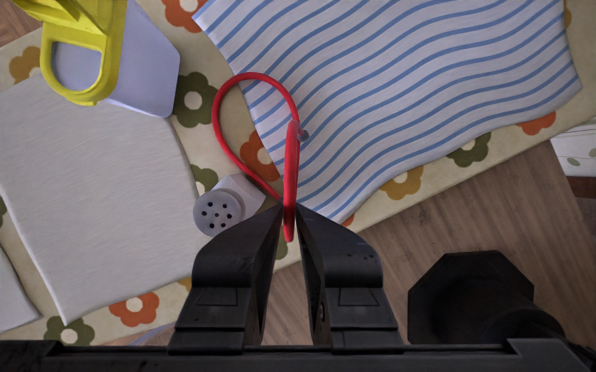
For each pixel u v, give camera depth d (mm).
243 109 258
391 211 280
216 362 53
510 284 346
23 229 261
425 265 346
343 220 277
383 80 260
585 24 264
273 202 271
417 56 259
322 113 262
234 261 70
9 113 246
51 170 255
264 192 270
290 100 251
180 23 244
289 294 341
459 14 256
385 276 345
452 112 268
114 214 264
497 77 266
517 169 335
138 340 375
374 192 276
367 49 256
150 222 267
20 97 245
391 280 346
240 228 93
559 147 579
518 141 277
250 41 249
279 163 266
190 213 268
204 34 247
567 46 265
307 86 257
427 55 260
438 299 342
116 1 149
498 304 282
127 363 53
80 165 256
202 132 258
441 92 265
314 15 249
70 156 254
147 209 265
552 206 344
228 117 258
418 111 266
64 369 51
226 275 68
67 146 253
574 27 264
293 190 129
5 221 260
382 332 59
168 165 260
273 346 59
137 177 260
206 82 252
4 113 246
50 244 265
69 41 149
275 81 248
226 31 247
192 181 264
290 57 253
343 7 250
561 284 360
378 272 70
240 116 258
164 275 275
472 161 277
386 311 64
